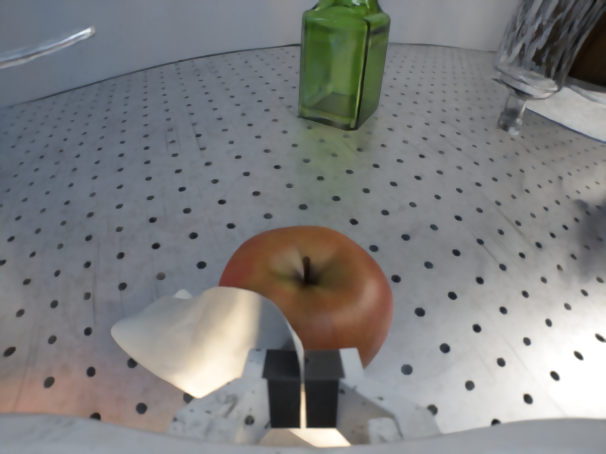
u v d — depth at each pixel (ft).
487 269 0.638
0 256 0.597
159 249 0.650
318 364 0.264
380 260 0.652
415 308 0.572
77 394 0.411
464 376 0.471
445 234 0.709
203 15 1.458
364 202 0.776
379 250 0.671
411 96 1.274
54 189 0.782
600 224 0.758
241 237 0.683
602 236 0.720
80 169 0.851
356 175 0.851
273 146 0.937
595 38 3.786
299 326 0.325
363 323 0.338
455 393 0.450
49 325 0.492
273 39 1.695
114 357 0.470
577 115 1.390
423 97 1.279
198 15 1.447
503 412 0.417
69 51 1.262
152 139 0.963
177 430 0.169
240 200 0.766
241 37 1.626
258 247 0.391
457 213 0.762
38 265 0.589
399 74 1.474
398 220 0.736
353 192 0.801
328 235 0.406
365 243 0.683
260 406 0.236
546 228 0.736
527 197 0.828
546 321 0.547
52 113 1.171
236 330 0.326
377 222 0.729
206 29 1.519
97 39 1.286
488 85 1.544
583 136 1.214
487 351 0.501
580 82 1.983
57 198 0.754
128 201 0.752
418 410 0.189
